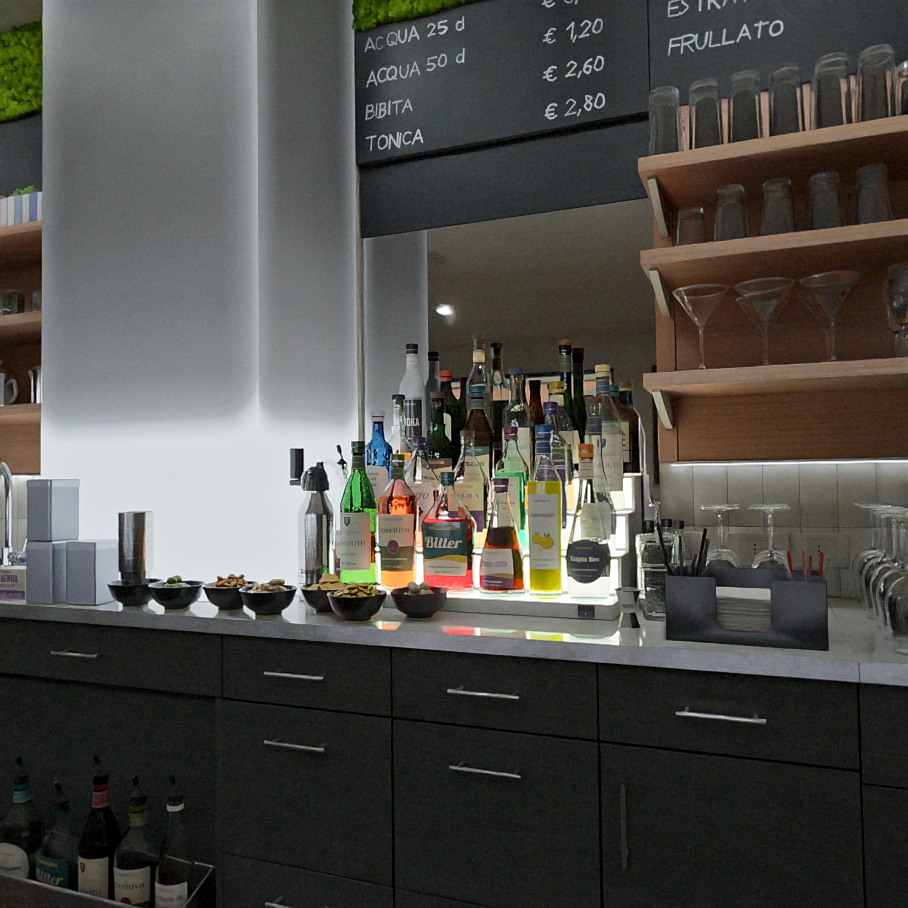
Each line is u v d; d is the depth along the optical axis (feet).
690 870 3.949
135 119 6.022
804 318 5.574
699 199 5.692
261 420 5.547
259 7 5.652
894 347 5.358
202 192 5.762
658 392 5.177
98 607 5.482
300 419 6.019
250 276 5.582
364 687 4.665
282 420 5.792
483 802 4.368
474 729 4.399
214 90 5.745
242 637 5.001
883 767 3.642
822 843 3.729
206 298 5.723
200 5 5.814
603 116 6.137
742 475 5.732
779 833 3.800
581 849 4.157
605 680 4.133
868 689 3.673
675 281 5.598
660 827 4.009
